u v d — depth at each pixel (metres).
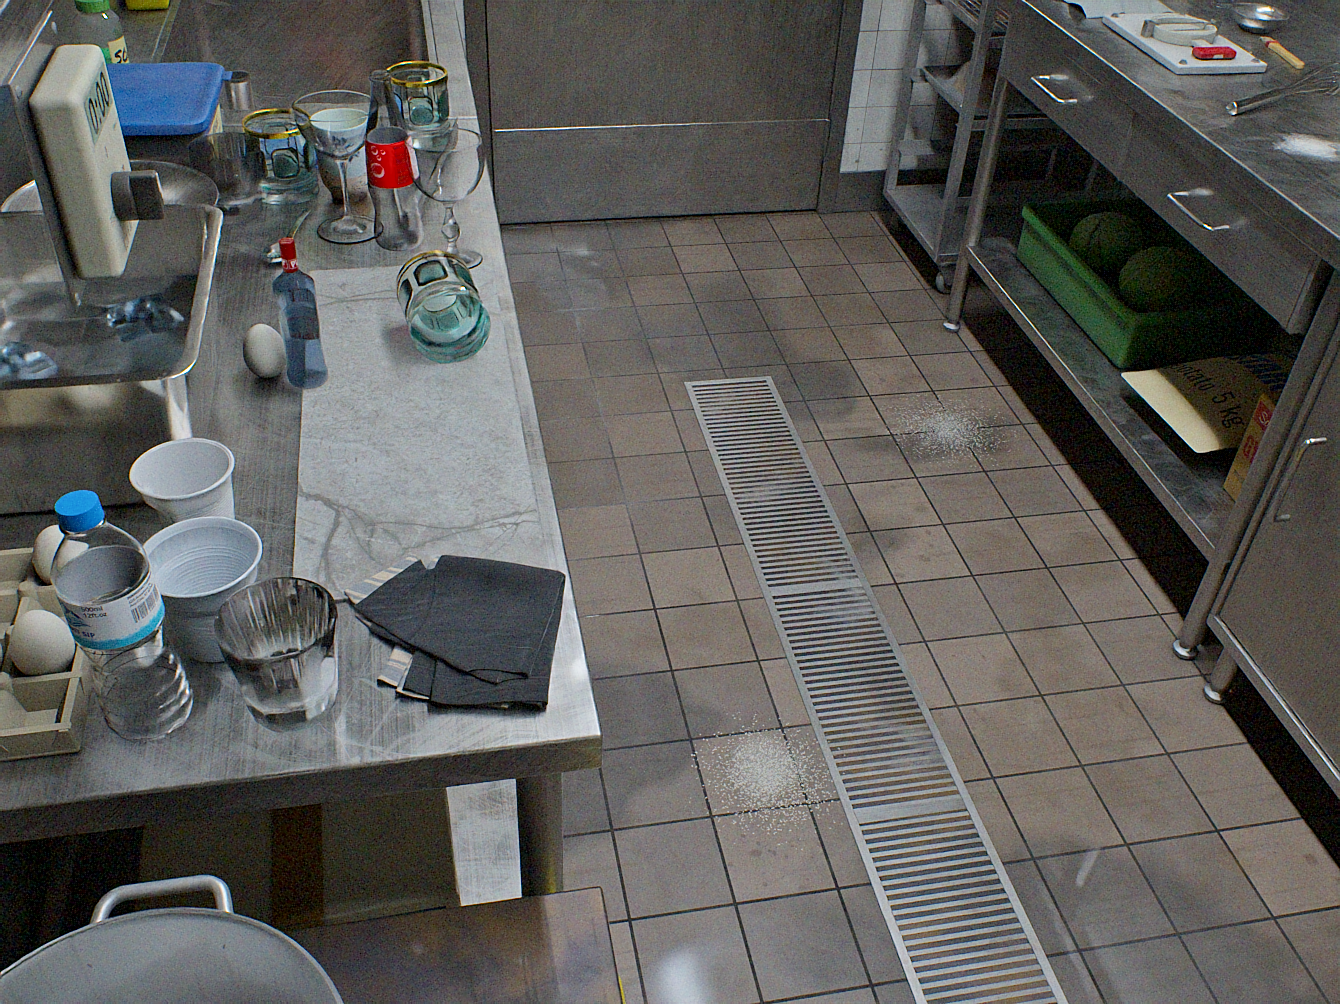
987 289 3.148
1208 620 2.013
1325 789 1.926
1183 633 2.114
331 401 1.229
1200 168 1.933
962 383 2.796
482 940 0.978
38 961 0.726
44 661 0.899
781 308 3.025
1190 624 2.094
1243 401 2.188
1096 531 2.401
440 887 1.218
